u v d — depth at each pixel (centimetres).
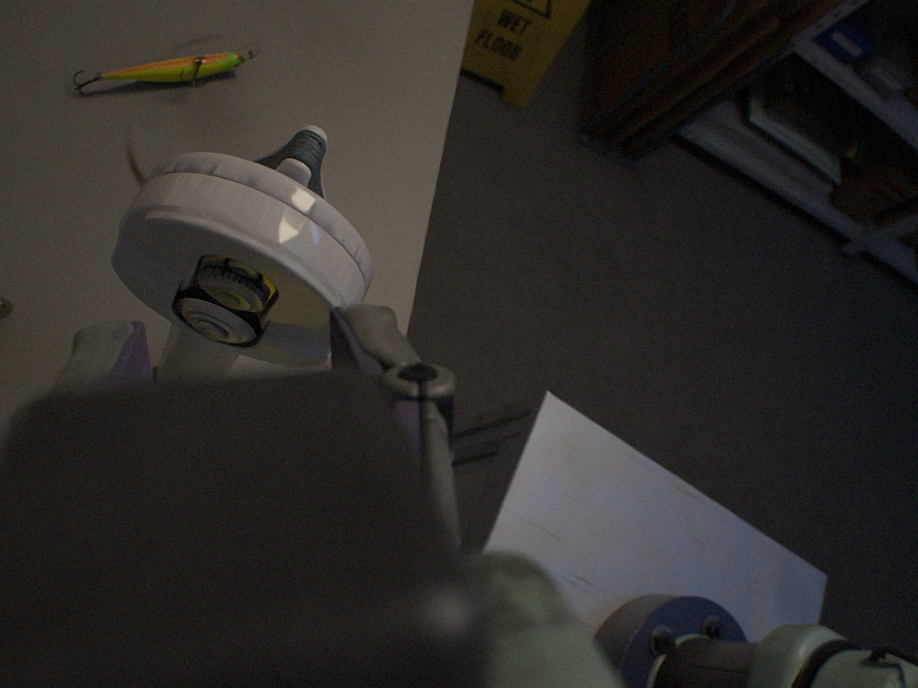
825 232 231.5
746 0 137.9
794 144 197.2
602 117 174.3
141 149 34.6
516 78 165.0
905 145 205.4
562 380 158.4
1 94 31.5
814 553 188.0
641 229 184.0
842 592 190.7
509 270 158.7
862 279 236.8
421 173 43.0
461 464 73.7
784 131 194.3
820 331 214.8
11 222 30.6
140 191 16.9
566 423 60.3
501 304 155.2
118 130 34.2
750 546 68.0
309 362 20.8
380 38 44.1
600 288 171.2
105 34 35.0
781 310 206.6
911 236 234.9
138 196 16.7
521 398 151.6
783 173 209.1
